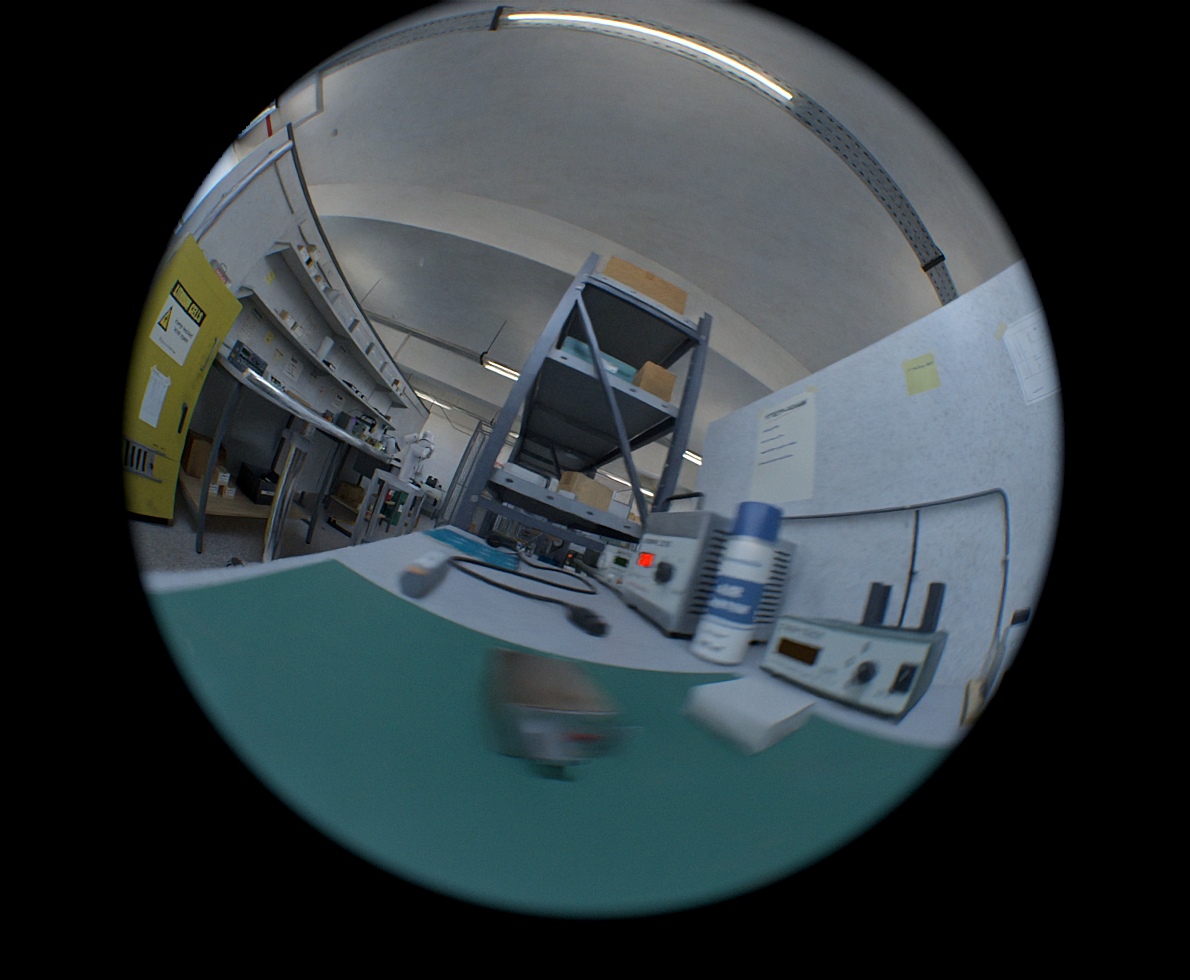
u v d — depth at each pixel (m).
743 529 0.314
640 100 0.836
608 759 0.078
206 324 0.307
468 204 1.761
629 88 0.761
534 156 1.395
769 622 0.376
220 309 0.365
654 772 0.070
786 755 0.071
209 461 0.456
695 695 0.138
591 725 0.081
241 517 0.911
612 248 2.015
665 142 1.101
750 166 1.040
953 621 0.103
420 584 0.187
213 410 0.670
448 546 0.430
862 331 1.683
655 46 0.269
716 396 3.593
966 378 0.168
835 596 0.327
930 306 0.987
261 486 1.020
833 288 1.533
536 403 1.495
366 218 1.484
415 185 1.669
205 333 0.320
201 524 0.381
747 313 2.219
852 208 0.886
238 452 0.997
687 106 0.794
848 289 1.452
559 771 0.064
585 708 0.085
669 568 0.397
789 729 0.094
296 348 1.356
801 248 1.406
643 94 0.787
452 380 4.893
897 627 0.148
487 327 3.863
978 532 0.115
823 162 0.731
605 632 0.279
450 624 0.169
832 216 1.039
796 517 0.480
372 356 2.217
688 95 0.712
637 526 0.936
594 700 0.093
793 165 0.877
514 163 1.469
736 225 1.508
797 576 0.424
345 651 0.077
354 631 0.096
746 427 0.770
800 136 0.656
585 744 0.078
